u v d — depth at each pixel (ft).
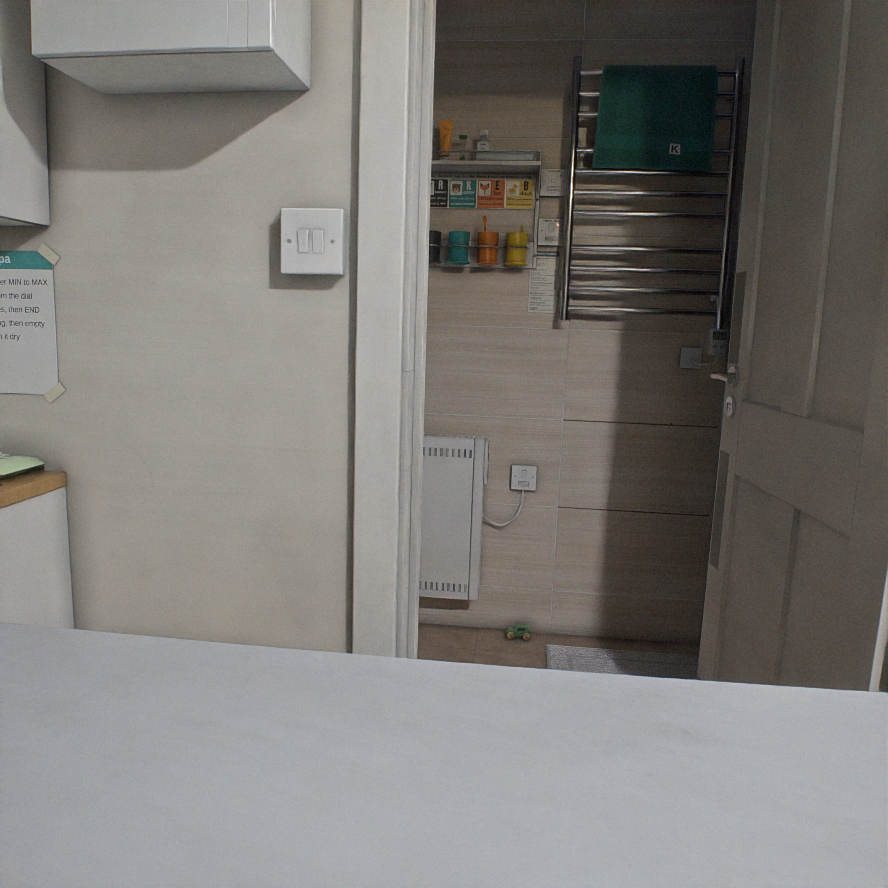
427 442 7.960
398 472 3.261
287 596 3.467
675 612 8.321
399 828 1.286
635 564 8.288
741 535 5.483
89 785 1.367
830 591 4.116
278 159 3.144
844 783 1.447
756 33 5.375
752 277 5.357
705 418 7.936
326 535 3.394
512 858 1.219
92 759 1.450
